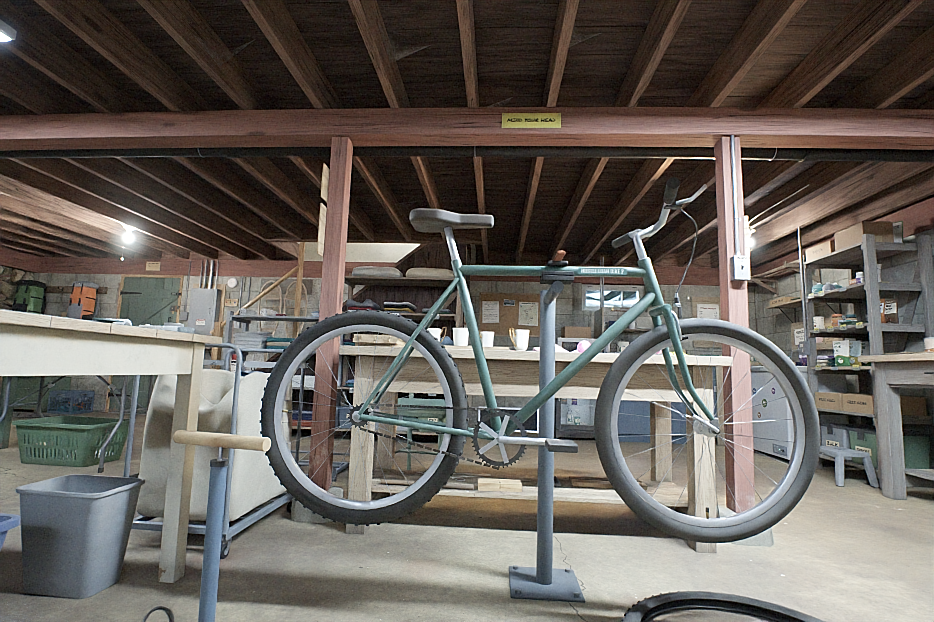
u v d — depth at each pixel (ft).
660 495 7.017
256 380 6.383
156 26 6.955
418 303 16.419
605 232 14.874
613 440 4.576
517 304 19.109
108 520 4.687
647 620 4.521
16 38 6.580
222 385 7.748
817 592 5.175
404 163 11.537
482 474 8.062
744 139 7.647
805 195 11.113
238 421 6.044
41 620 4.099
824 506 8.740
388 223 16.433
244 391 6.160
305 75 7.253
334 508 4.657
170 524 5.013
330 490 7.451
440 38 7.078
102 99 8.113
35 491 4.541
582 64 7.573
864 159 8.213
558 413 16.608
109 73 8.142
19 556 5.386
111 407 19.813
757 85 7.930
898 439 9.460
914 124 7.319
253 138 8.185
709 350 18.423
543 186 12.692
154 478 6.028
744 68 6.585
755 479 10.966
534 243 18.383
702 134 7.546
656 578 5.474
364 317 4.860
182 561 5.081
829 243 12.227
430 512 7.765
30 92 8.106
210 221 15.626
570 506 8.365
